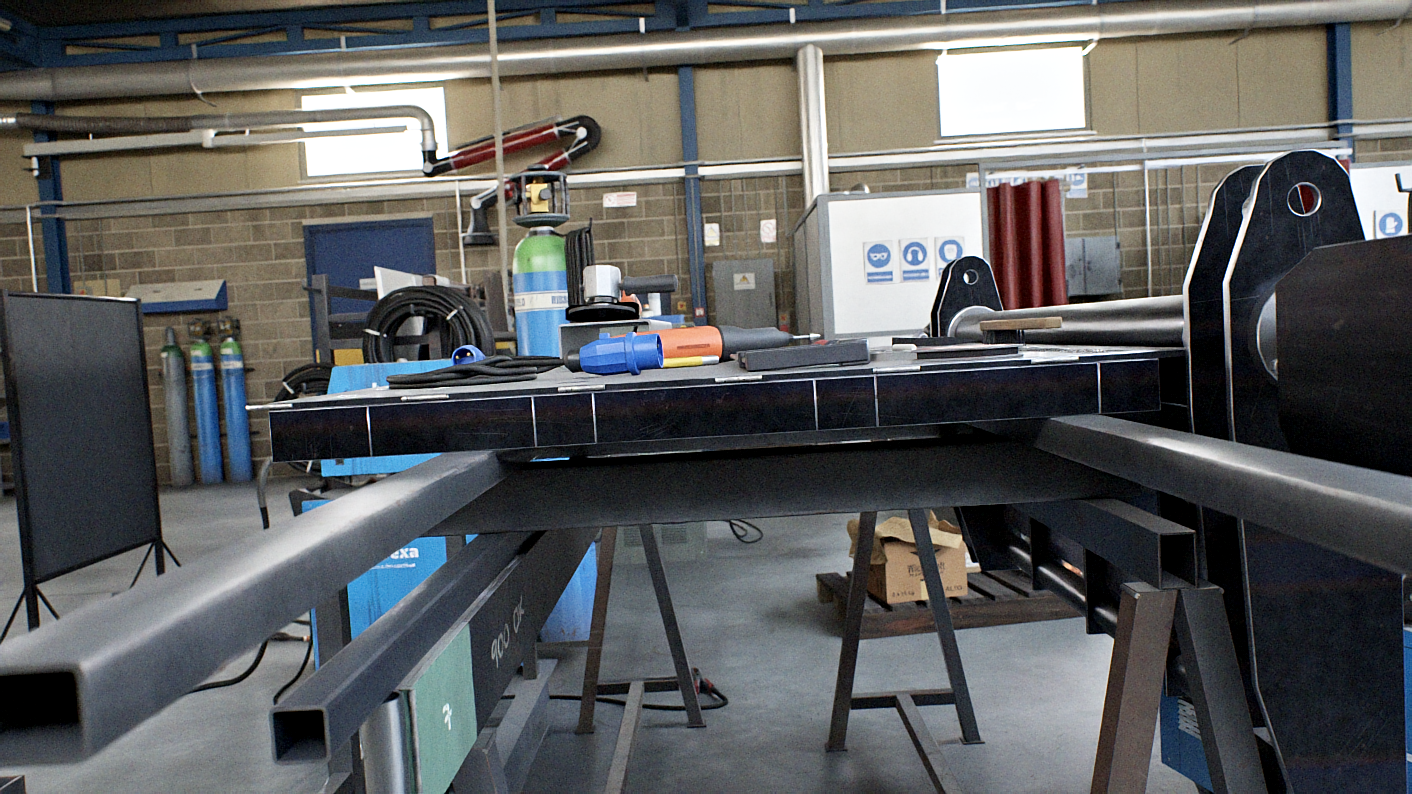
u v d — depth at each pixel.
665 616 3.110
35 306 4.484
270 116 10.013
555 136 10.022
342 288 5.482
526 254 3.654
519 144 10.013
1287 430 0.922
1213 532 1.115
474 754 1.020
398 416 1.127
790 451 1.296
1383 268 0.778
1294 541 1.027
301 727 0.737
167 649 0.454
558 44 9.955
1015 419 1.241
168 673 0.453
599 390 1.124
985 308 2.285
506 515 1.289
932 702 2.879
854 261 7.283
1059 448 1.086
